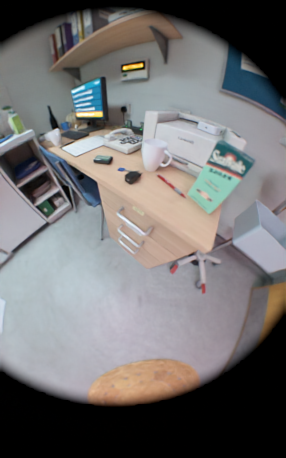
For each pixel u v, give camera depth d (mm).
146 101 581
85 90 568
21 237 847
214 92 283
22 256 858
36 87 590
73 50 299
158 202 280
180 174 358
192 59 215
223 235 741
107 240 959
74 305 624
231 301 473
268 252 161
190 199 280
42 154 539
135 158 439
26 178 667
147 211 279
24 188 861
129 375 255
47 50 357
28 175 691
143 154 330
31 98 634
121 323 540
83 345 428
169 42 191
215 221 228
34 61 382
